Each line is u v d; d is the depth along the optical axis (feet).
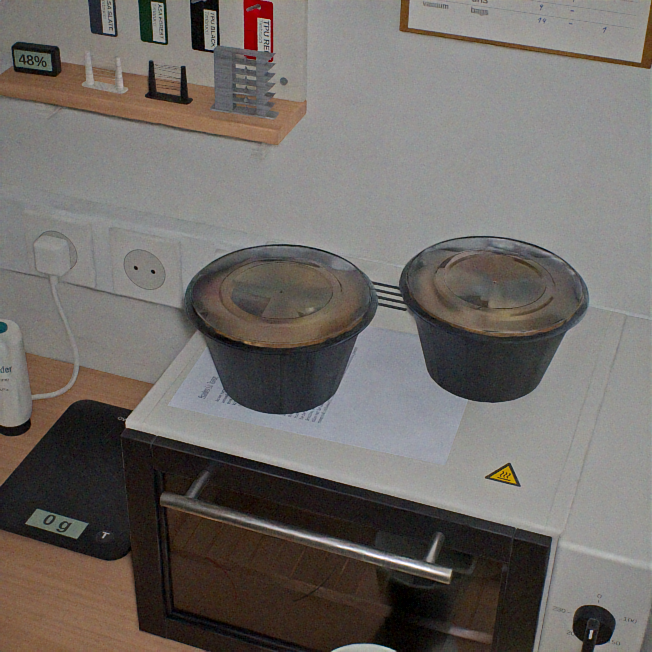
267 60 3.770
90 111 4.324
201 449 3.294
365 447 3.293
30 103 4.395
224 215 4.366
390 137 3.975
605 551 2.995
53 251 4.451
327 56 3.899
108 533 4.115
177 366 3.571
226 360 3.296
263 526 3.126
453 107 3.844
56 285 4.822
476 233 4.055
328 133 4.046
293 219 4.274
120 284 4.532
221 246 4.318
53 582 4.021
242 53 3.782
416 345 3.680
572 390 3.518
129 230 4.409
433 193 4.031
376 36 3.805
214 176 4.291
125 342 4.857
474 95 3.798
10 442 4.590
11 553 4.123
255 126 3.827
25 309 4.950
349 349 3.345
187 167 4.310
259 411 3.398
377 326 3.759
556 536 3.059
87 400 4.711
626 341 3.722
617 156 3.744
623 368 3.609
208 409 3.411
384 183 4.074
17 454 4.535
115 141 4.356
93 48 4.130
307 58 3.926
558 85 3.688
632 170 3.751
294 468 3.242
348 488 3.181
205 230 4.367
